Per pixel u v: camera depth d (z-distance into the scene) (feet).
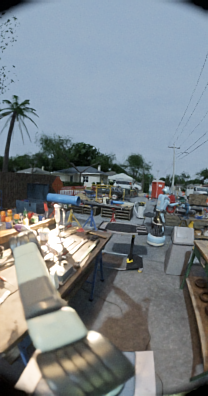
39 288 0.620
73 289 3.892
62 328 0.403
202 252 3.661
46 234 4.324
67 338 0.364
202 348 1.234
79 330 0.421
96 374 0.183
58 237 4.743
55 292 0.627
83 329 0.435
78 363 0.227
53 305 0.514
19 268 0.760
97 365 0.227
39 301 0.510
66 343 0.341
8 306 1.366
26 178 21.127
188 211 8.542
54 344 0.315
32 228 4.652
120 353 0.295
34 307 0.469
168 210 16.460
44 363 0.191
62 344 0.330
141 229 7.058
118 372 0.203
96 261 4.657
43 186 15.145
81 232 5.514
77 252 3.823
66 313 0.492
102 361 0.254
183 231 6.086
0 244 3.247
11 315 1.210
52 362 0.207
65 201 12.699
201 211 9.871
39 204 13.648
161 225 9.765
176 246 5.880
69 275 2.644
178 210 9.189
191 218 8.820
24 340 1.059
